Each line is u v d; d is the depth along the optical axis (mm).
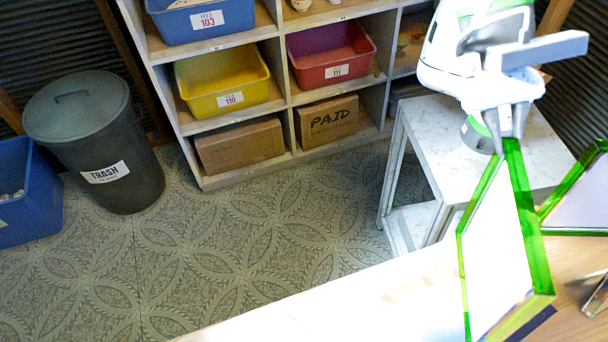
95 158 1663
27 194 1741
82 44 1825
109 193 1867
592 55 1734
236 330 793
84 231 1991
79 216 2045
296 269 1833
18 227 1852
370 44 1797
